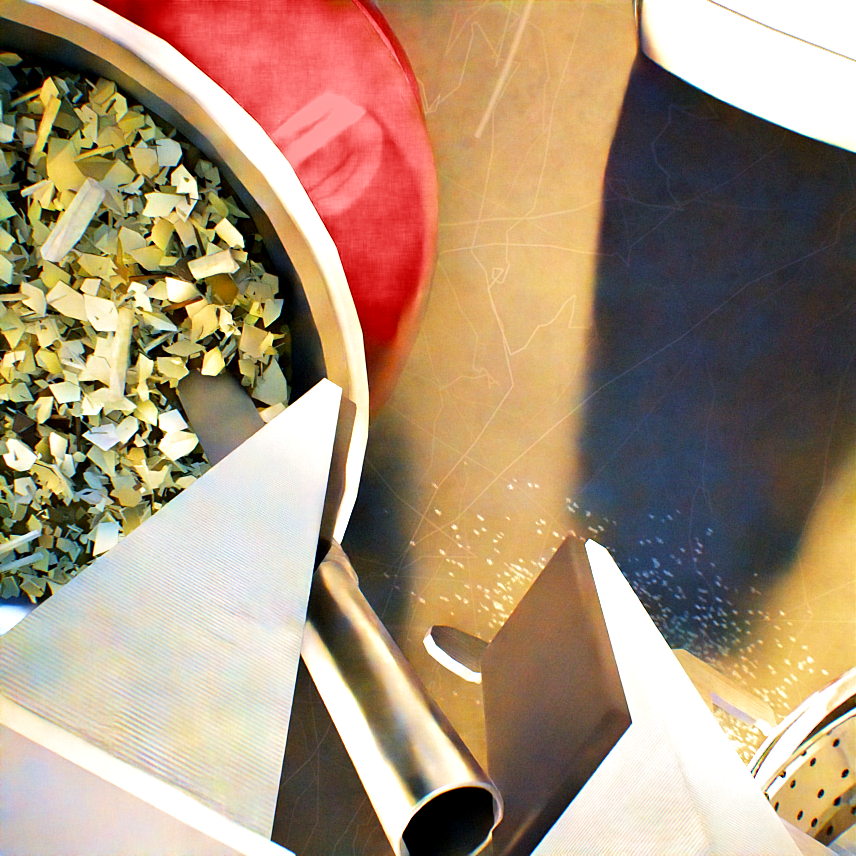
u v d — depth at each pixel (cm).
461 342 24.7
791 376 24.4
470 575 26.7
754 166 22.9
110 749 5.1
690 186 23.1
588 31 22.3
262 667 6.4
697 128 22.7
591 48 22.4
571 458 25.4
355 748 10.5
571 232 23.7
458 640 17.6
